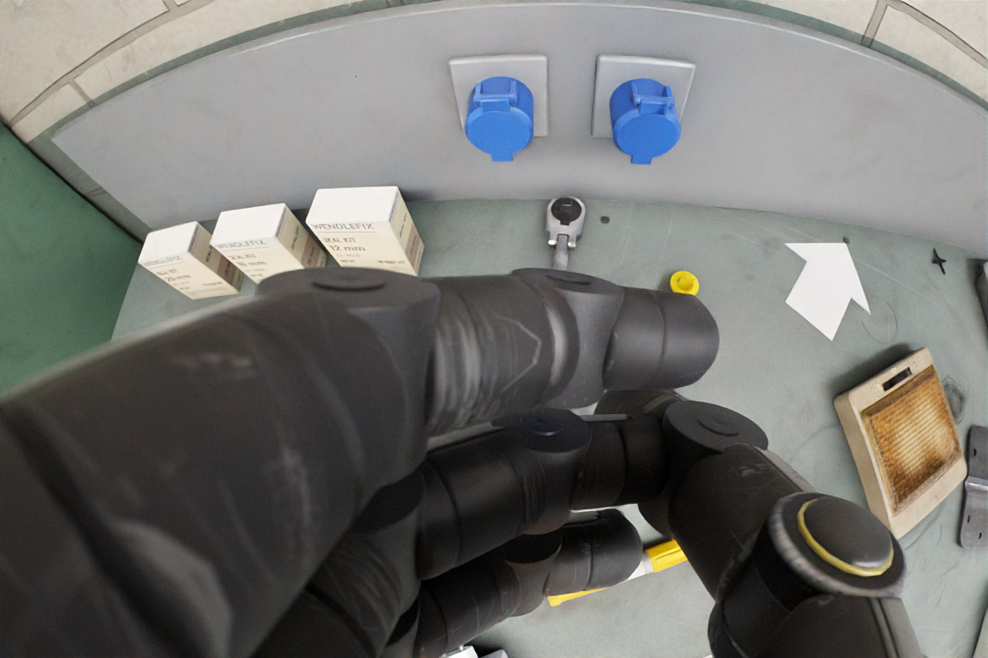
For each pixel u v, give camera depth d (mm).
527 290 65
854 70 236
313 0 268
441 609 76
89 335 532
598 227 458
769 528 56
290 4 269
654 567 317
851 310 387
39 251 419
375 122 380
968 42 145
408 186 473
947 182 298
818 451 344
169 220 543
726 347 394
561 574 93
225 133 386
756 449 78
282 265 432
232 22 277
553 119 365
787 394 369
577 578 94
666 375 78
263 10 271
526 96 318
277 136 395
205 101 340
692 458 83
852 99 264
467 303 57
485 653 324
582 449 81
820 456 342
